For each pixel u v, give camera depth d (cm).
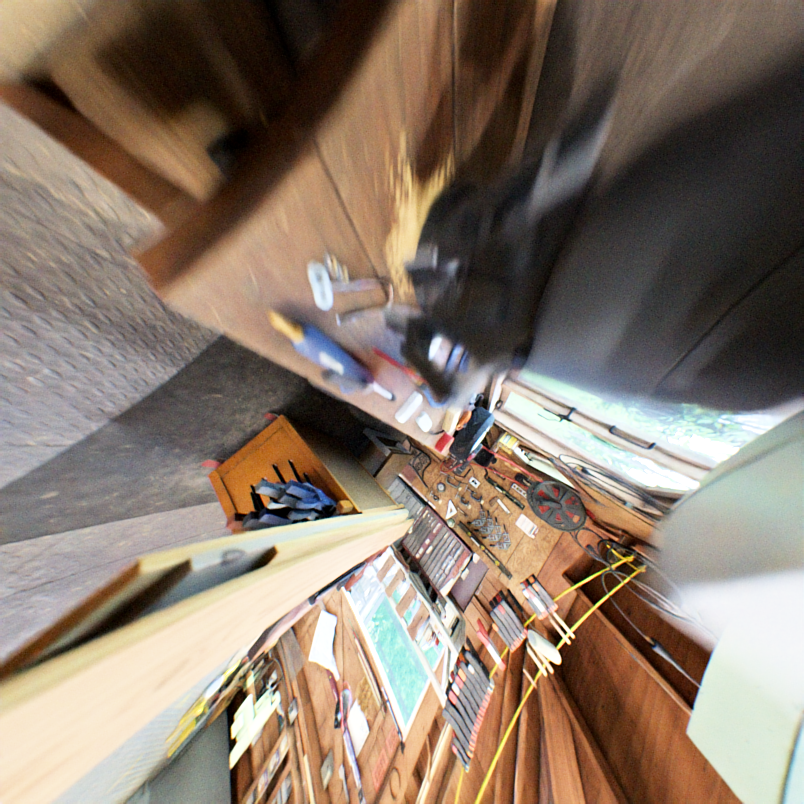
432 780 268.8
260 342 20.7
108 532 104.6
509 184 10.6
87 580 112.4
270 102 53.3
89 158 28.2
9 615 103.9
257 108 52.4
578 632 206.8
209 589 31.3
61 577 105.5
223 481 105.2
